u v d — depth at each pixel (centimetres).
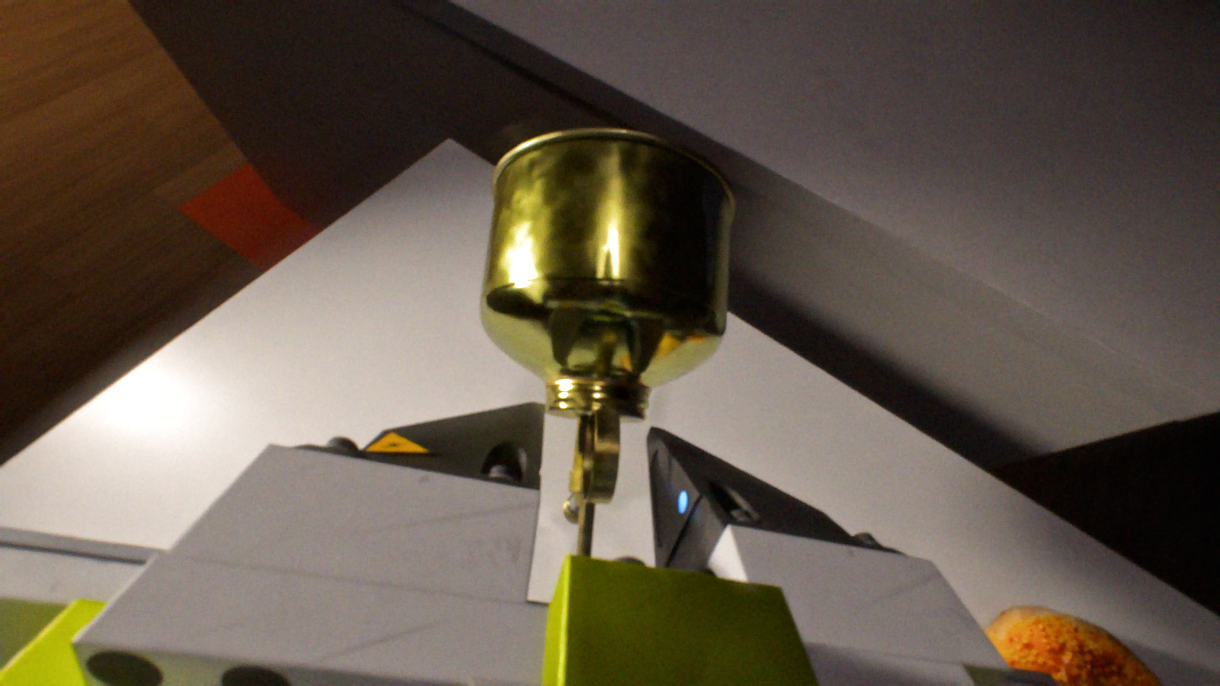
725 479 11.3
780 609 5.7
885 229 38.8
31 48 161.4
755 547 8.1
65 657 5.1
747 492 10.8
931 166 42.8
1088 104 49.7
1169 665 25.2
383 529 6.5
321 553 5.9
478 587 6.1
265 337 28.4
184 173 144.4
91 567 6.0
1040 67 52.0
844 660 6.5
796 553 8.2
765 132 42.7
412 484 7.3
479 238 33.2
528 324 12.9
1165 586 27.1
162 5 86.1
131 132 149.5
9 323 118.7
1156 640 25.7
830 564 8.2
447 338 29.6
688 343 13.4
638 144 13.0
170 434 25.5
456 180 35.4
